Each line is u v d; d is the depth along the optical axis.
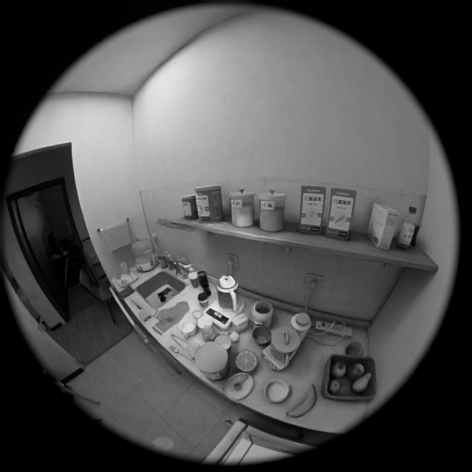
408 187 0.271
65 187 1.164
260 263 0.789
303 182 0.524
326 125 0.384
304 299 0.705
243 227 0.585
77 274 2.100
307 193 0.430
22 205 0.734
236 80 0.468
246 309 0.833
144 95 0.809
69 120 0.519
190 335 0.665
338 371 0.330
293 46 0.264
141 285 1.083
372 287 0.463
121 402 0.537
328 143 0.410
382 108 0.223
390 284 0.401
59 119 0.438
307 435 0.286
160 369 0.977
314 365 0.434
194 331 0.676
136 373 0.876
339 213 0.388
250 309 0.830
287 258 0.686
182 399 0.721
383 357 0.262
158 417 0.514
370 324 0.481
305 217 0.461
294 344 0.426
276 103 0.443
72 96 0.431
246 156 0.614
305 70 0.310
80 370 0.628
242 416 0.589
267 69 0.380
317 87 0.327
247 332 0.677
